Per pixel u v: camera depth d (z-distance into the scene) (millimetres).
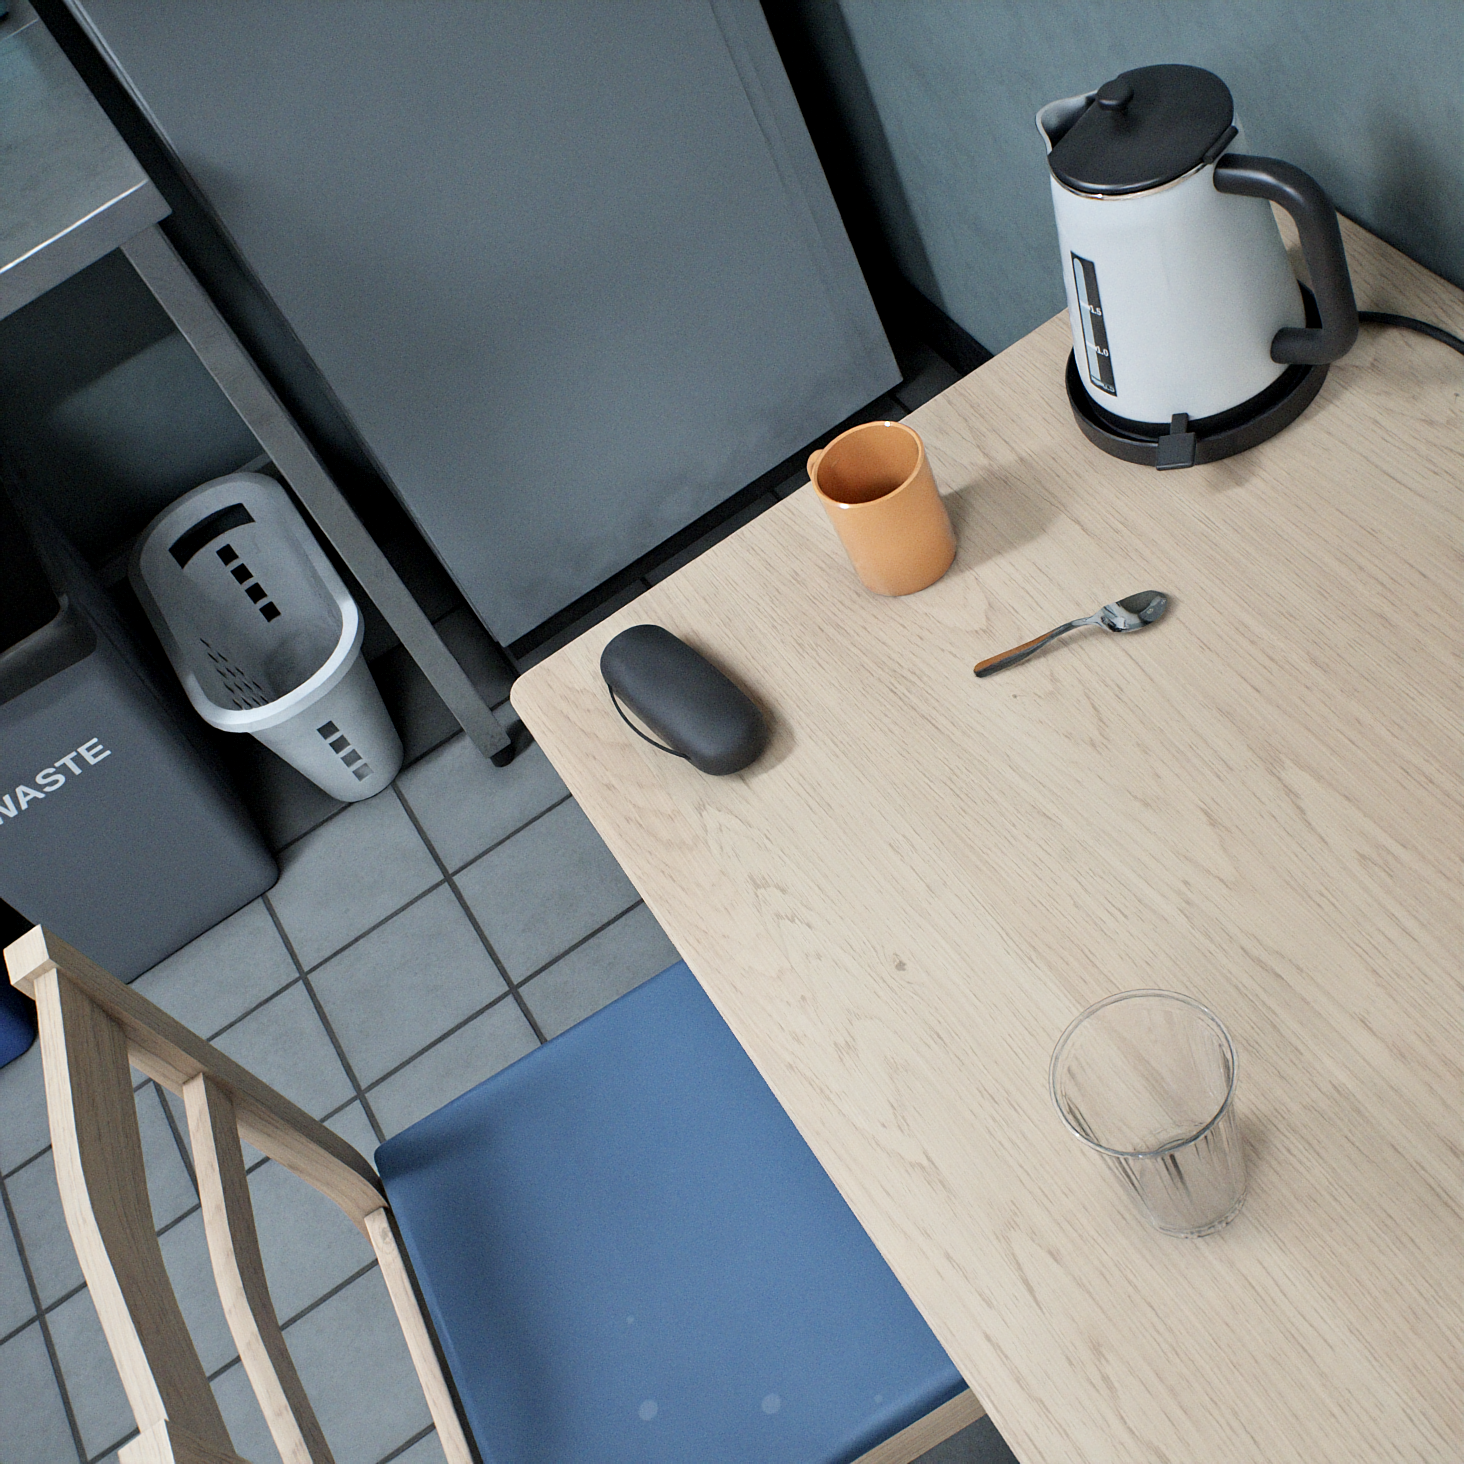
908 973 1323
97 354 2724
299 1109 1695
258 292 2623
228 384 2155
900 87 2353
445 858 2568
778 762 1463
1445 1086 1163
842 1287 1537
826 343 2585
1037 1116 1234
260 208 2162
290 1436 1370
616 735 1531
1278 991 1230
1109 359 1468
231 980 2567
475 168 2243
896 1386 1479
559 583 2610
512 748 2641
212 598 2821
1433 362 1479
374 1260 2256
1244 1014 1228
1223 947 1259
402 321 2306
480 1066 2361
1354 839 1273
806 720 1477
